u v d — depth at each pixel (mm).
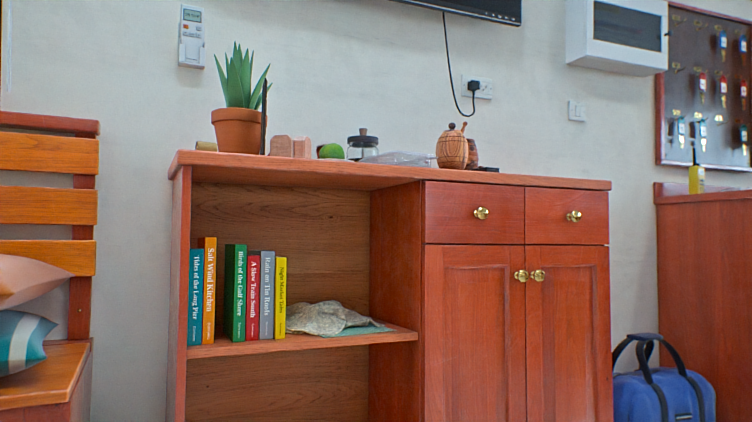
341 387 1535
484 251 1357
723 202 1866
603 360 1507
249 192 1448
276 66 1502
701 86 2174
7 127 1227
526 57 1871
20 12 1260
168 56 1387
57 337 1264
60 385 866
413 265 1332
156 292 1353
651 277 2083
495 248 1371
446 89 1732
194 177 1300
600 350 1504
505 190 1391
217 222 1411
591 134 1984
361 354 1565
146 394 1336
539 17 1901
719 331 1869
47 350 1136
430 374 1279
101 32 1326
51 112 1276
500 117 1816
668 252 2046
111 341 1309
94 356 1293
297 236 1498
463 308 1326
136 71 1354
